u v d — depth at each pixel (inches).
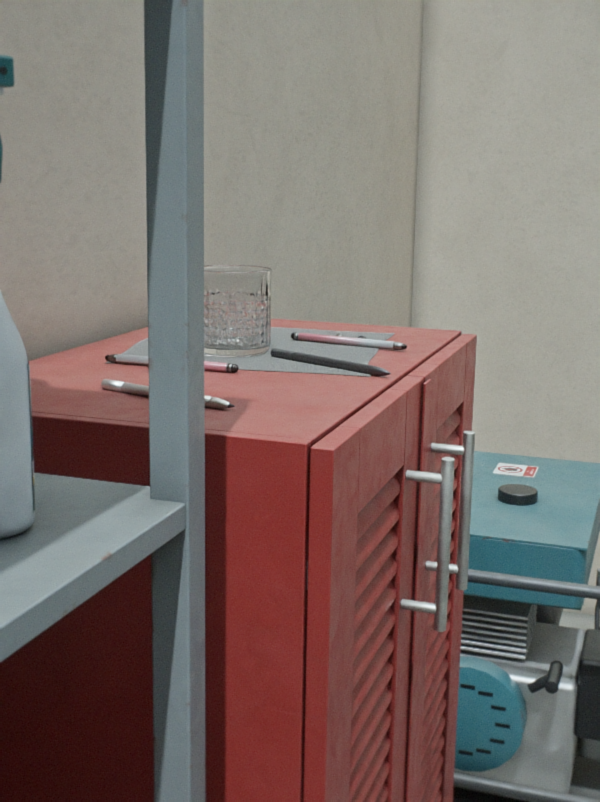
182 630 28.14
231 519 31.61
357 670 35.74
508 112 100.53
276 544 31.29
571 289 101.86
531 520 72.74
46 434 33.10
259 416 33.51
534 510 74.90
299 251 73.23
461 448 43.05
